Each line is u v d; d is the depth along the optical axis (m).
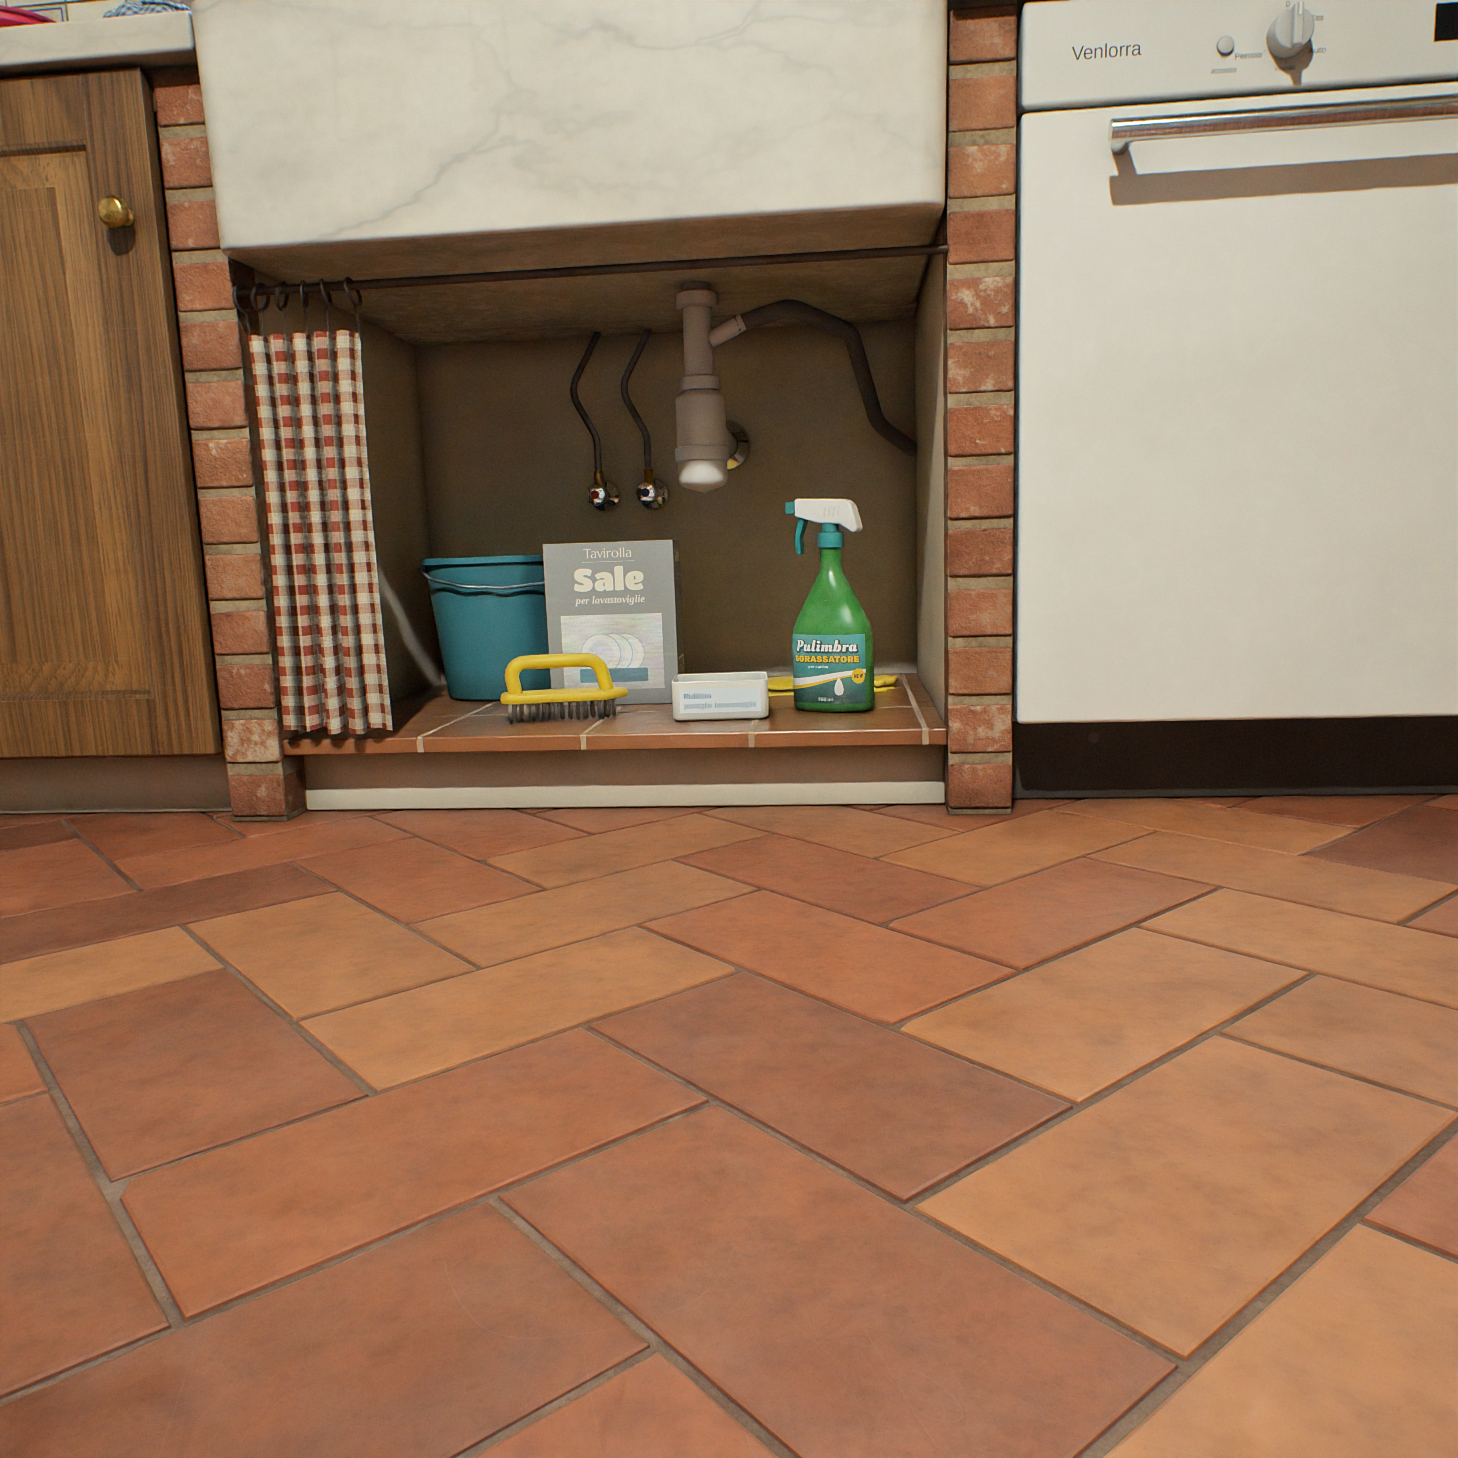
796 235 1.264
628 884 1.090
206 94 1.218
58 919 1.044
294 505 1.325
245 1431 0.421
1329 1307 0.467
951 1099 0.650
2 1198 0.583
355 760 1.436
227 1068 0.723
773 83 1.156
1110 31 1.154
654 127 1.175
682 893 1.056
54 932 1.007
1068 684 1.270
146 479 1.329
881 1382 0.434
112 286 1.295
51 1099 0.691
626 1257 0.516
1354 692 1.240
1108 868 1.085
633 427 1.842
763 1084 0.676
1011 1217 0.536
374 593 1.350
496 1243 0.531
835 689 1.443
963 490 1.253
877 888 1.050
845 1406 0.423
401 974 0.874
